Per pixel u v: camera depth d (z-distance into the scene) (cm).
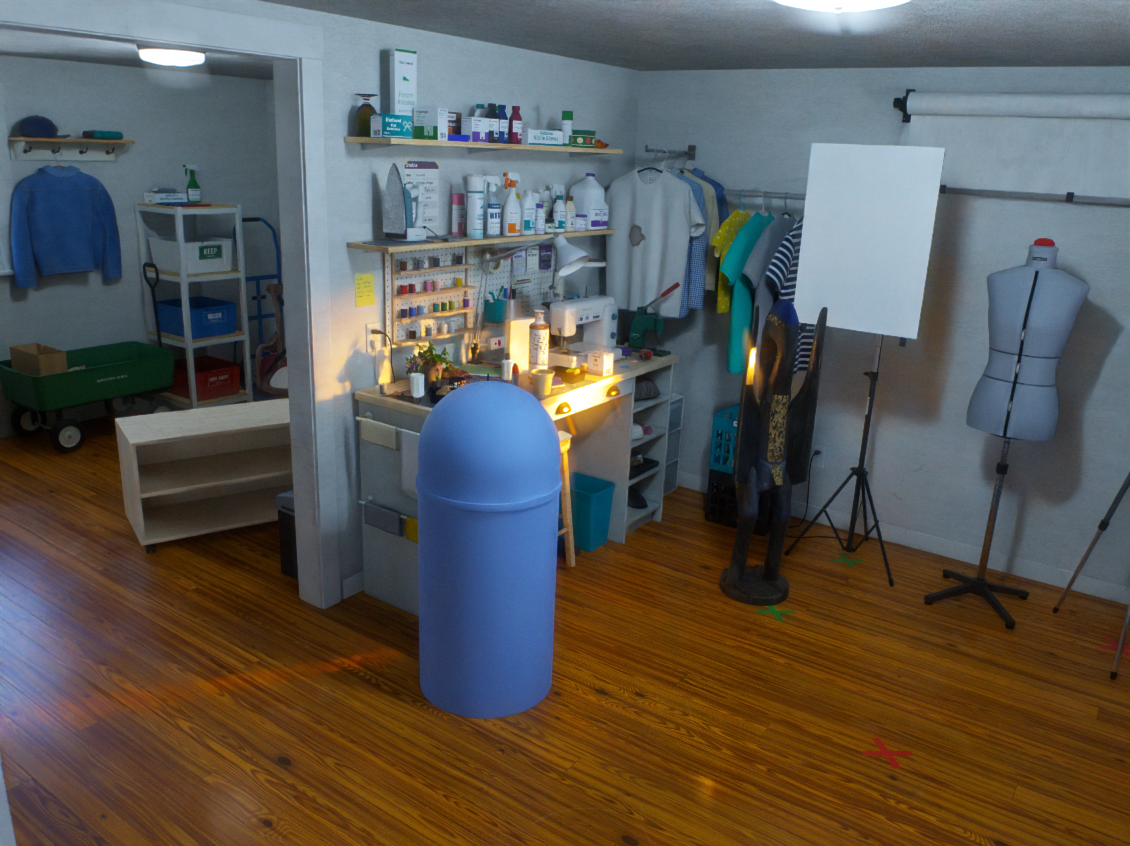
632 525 439.2
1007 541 407.9
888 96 396.1
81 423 568.4
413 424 329.0
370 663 318.1
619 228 440.6
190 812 243.0
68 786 250.3
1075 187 356.2
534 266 415.5
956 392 406.9
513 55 381.0
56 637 324.9
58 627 331.6
